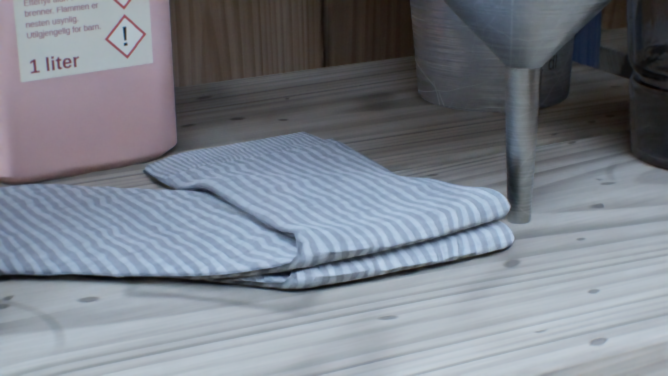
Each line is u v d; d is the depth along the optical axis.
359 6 0.789
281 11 0.763
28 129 0.554
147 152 0.587
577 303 0.438
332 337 0.416
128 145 0.581
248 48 0.761
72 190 0.531
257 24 0.759
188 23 0.740
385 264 0.456
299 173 0.545
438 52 0.664
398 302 0.441
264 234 0.472
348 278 0.452
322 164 0.558
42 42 0.547
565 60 0.671
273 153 0.574
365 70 0.753
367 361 0.399
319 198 0.491
